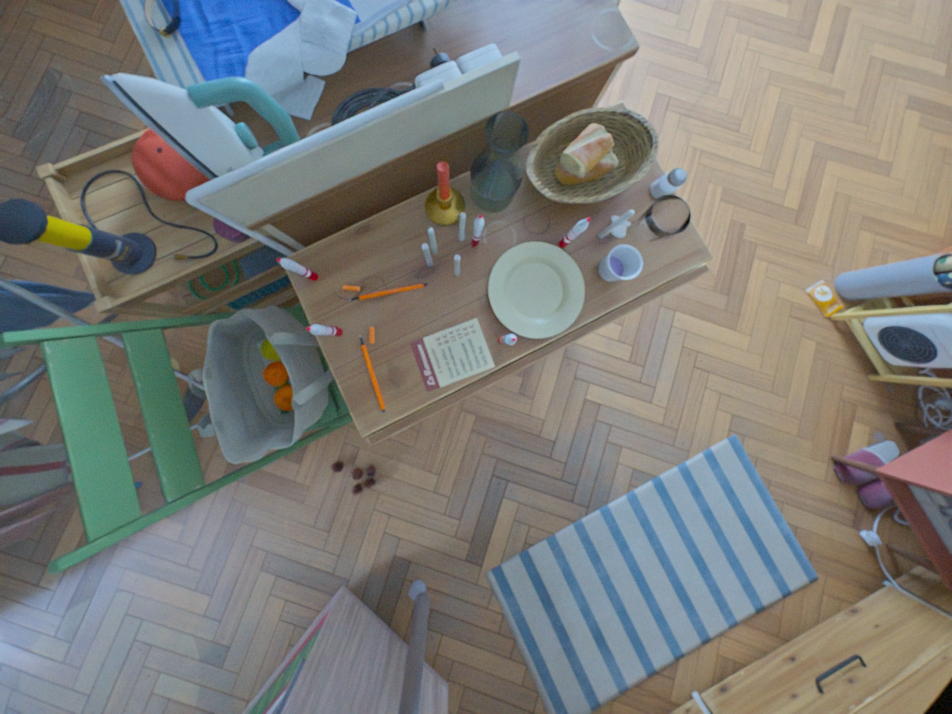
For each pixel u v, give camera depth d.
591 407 1.452
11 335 0.663
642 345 1.483
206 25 0.589
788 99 1.617
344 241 0.757
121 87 0.420
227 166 0.546
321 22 0.581
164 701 1.315
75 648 1.330
